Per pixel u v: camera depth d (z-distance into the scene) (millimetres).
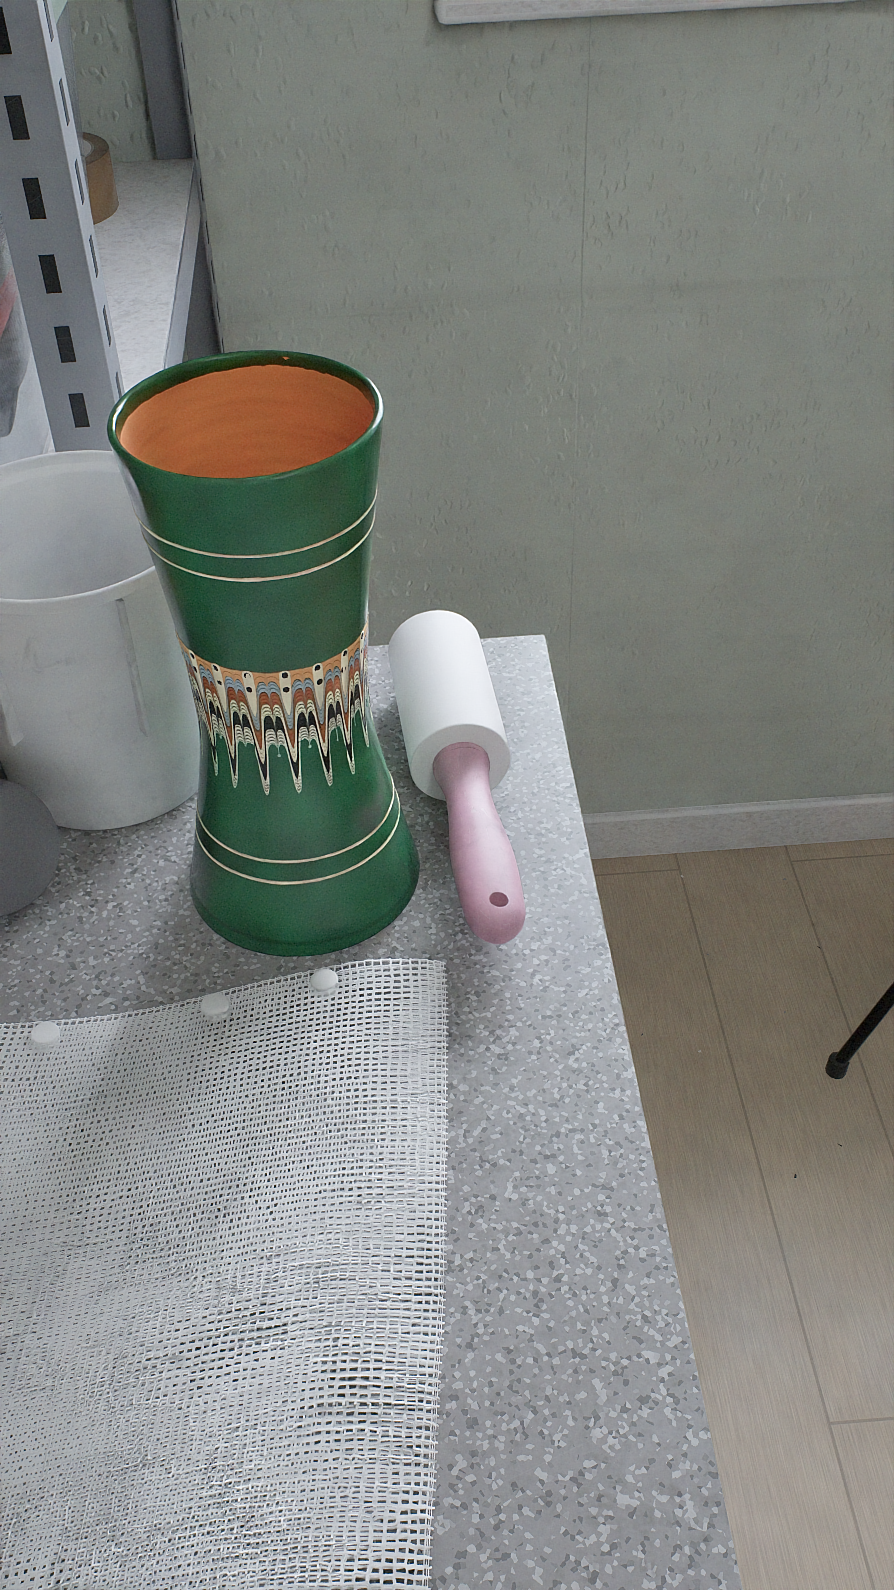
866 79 1395
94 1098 639
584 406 1594
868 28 1365
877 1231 1595
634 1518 508
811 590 1773
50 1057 656
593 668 1827
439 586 1732
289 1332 557
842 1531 1369
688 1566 496
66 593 803
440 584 1730
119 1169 613
